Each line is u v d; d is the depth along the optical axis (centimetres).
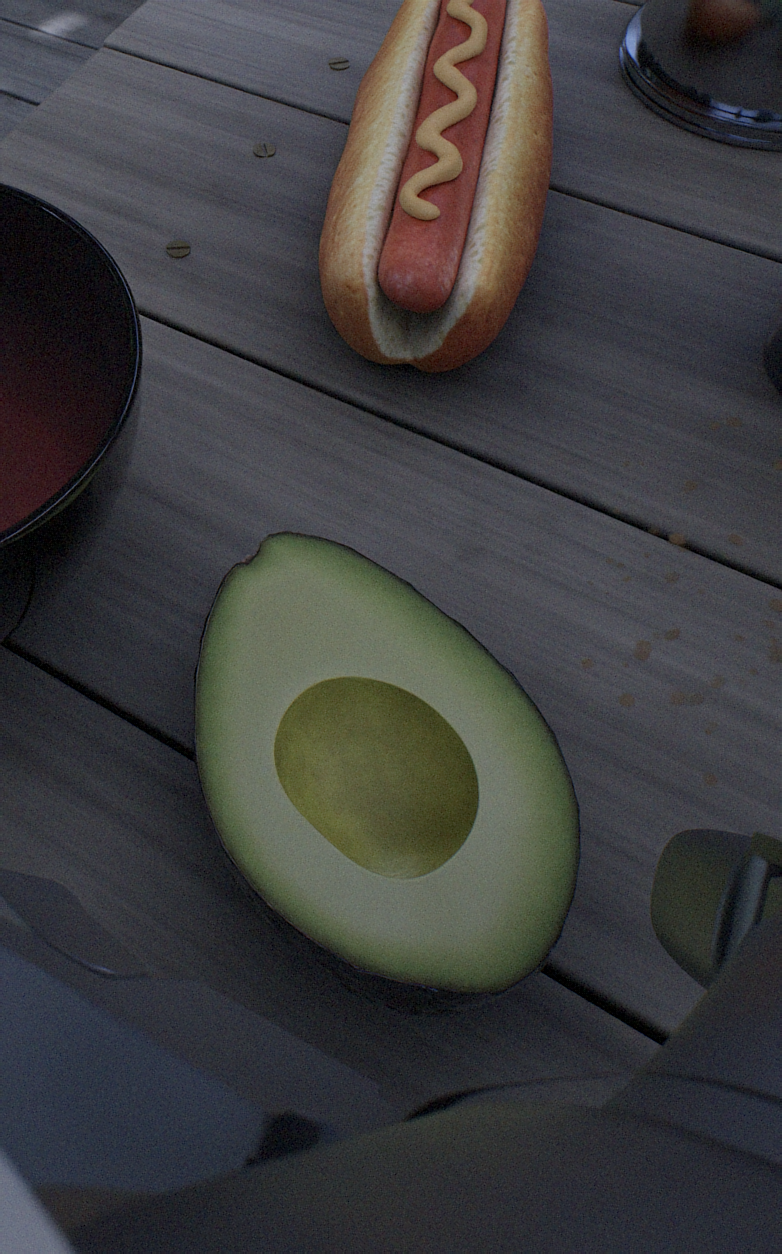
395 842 25.8
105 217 42.6
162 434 36.0
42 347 33.7
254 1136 10.2
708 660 29.8
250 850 24.4
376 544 32.9
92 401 32.2
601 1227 5.3
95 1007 11.3
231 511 34.0
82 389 32.6
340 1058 25.0
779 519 32.2
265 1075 11.0
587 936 26.0
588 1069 24.4
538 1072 24.5
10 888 14.0
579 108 44.0
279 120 45.2
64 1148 11.1
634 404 35.1
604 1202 5.7
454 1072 24.6
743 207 39.9
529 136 37.2
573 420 34.9
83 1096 11.1
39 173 44.5
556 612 31.0
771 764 28.0
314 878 23.9
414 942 22.8
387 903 23.4
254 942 26.6
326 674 27.0
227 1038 11.6
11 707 30.7
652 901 21.0
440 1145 6.3
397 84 38.7
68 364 33.0
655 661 29.9
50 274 32.5
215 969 26.3
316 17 49.3
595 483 33.5
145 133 45.4
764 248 38.7
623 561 31.8
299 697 26.7
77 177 44.1
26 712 30.6
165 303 39.5
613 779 28.1
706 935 18.9
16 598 26.3
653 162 41.8
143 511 34.3
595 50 46.2
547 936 22.6
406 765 26.7
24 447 33.9
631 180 41.3
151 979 12.6
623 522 32.7
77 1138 11.0
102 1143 10.9
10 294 33.8
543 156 37.5
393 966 22.6
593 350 36.6
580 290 38.2
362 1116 10.8
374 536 33.0
